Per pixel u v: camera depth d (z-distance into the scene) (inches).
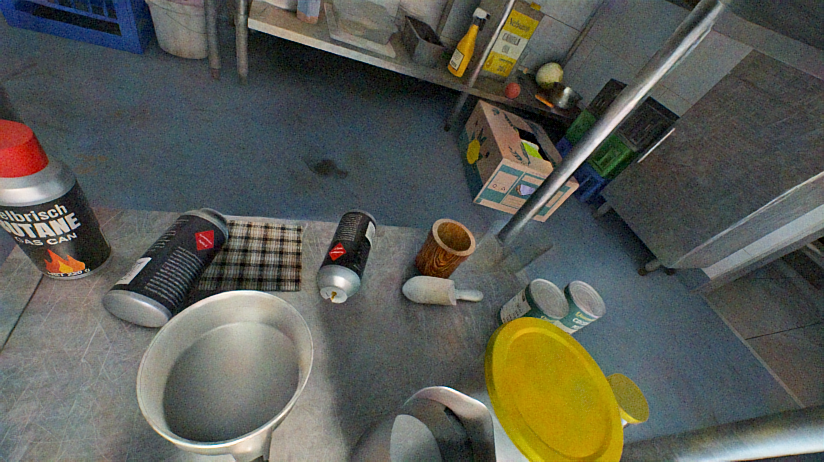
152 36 47.40
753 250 50.02
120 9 39.48
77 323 14.14
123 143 32.84
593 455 13.36
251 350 15.90
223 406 14.02
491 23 58.49
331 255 18.85
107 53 41.27
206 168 34.71
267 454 11.56
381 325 19.61
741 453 14.32
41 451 11.35
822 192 40.28
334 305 19.33
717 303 58.03
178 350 14.37
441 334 20.78
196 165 34.47
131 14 40.12
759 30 14.97
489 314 23.46
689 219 46.66
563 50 82.07
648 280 54.24
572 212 60.69
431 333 20.55
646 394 36.66
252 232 20.42
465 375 17.84
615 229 62.75
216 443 10.92
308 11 45.40
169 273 14.43
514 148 47.70
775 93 39.34
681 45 17.38
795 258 88.07
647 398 36.31
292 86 53.13
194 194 31.93
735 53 53.25
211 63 44.45
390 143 52.66
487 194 48.73
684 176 47.51
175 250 15.09
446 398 12.92
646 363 40.17
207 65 47.95
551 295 21.10
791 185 37.73
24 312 13.72
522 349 15.77
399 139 54.65
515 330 16.19
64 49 38.81
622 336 41.93
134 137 33.88
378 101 61.42
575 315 21.74
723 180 43.40
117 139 32.89
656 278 55.75
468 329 21.85
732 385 43.68
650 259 59.75
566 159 23.52
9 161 10.78
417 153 53.77
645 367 39.61
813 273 85.04
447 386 18.58
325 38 46.62
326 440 14.68
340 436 14.99
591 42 77.78
